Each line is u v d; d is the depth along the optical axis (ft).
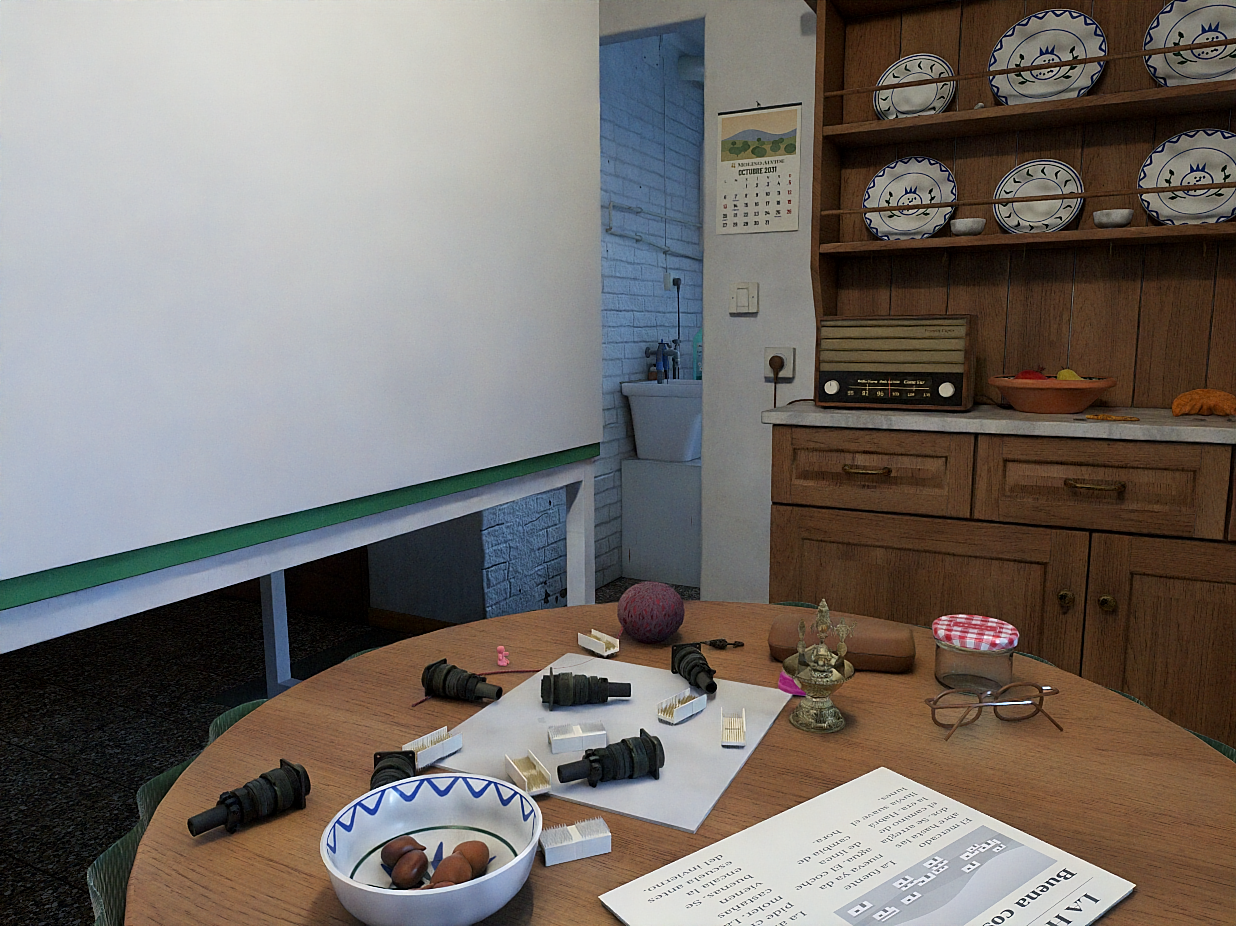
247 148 3.370
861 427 6.645
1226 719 5.827
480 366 4.758
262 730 2.776
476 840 2.020
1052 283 7.199
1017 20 7.066
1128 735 2.700
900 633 3.188
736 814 2.274
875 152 7.704
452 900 1.713
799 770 2.499
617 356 13.027
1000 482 6.283
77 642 10.856
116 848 2.238
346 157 3.816
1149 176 6.714
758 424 8.587
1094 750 2.605
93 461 2.920
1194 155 6.623
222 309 3.318
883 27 7.539
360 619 11.495
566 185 5.413
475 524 10.392
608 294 12.685
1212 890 1.953
